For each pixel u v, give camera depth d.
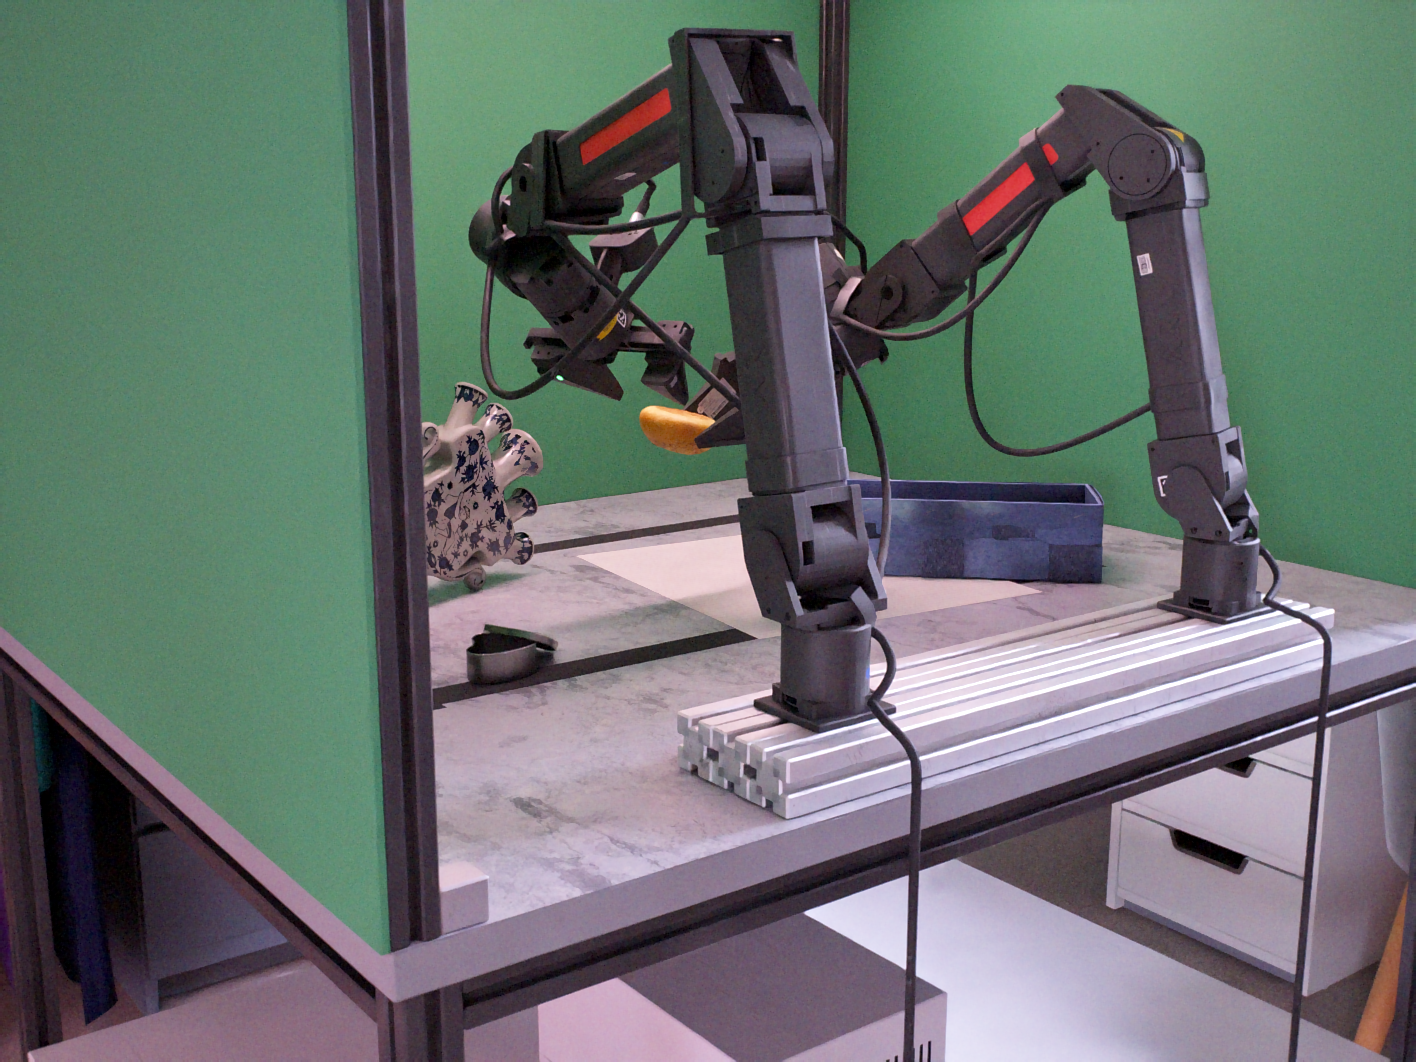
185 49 0.877
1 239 1.254
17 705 1.597
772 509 1.047
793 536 1.033
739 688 1.259
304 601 0.840
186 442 0.960
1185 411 1.296
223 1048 1.670
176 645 1.027
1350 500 1.617
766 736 1.030
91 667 1.202
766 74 1.099
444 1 1.792
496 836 0.972
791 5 2.086
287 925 0.973
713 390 1.513
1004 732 1.109
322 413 0.789
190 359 0.935
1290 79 1.610
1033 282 1.916
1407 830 1.934
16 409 1.285
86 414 1.125
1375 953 2.322
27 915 1.640
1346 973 2.282
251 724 0.932
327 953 0.932
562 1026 1.506
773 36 1.086
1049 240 1.888
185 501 0.976
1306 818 2.193
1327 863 2.199
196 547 0.970
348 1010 1.747
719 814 1.006
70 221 1.096
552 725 1.172
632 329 1.356
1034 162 1.329
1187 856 2.369
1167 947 2.383
